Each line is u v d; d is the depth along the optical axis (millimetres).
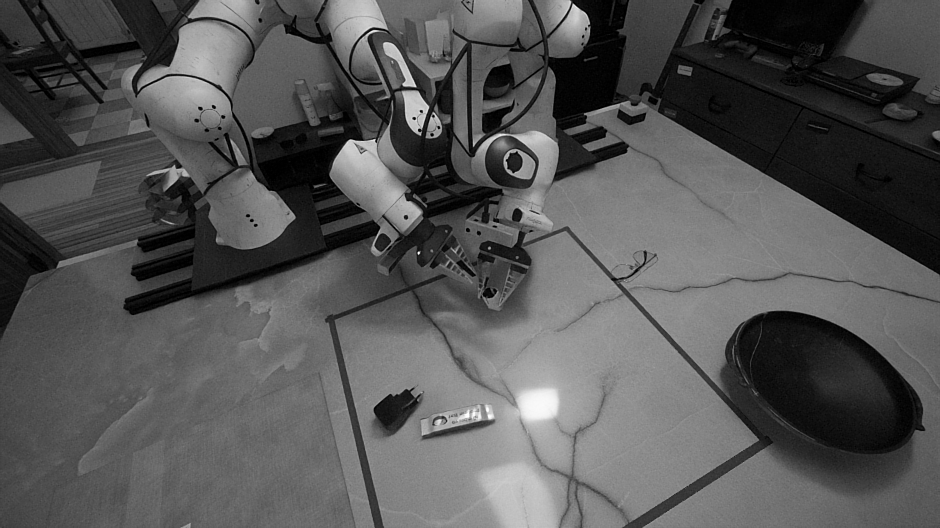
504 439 644
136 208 2519
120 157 2965
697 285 851
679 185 1098
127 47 4633
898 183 1404
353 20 704
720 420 653
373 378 726
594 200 1065
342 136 1879
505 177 657
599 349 752
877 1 1608
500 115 2483
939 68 1523
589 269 894
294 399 700
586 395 691
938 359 715
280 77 1851
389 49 672
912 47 1567
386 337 787
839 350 682
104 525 576
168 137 756
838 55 1781
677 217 1006
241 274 870
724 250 920
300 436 655
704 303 818
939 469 593
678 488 587
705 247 929
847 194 1554
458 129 729
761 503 571
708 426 647
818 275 859
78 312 857
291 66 1843
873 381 640
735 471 600
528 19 856
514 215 697
